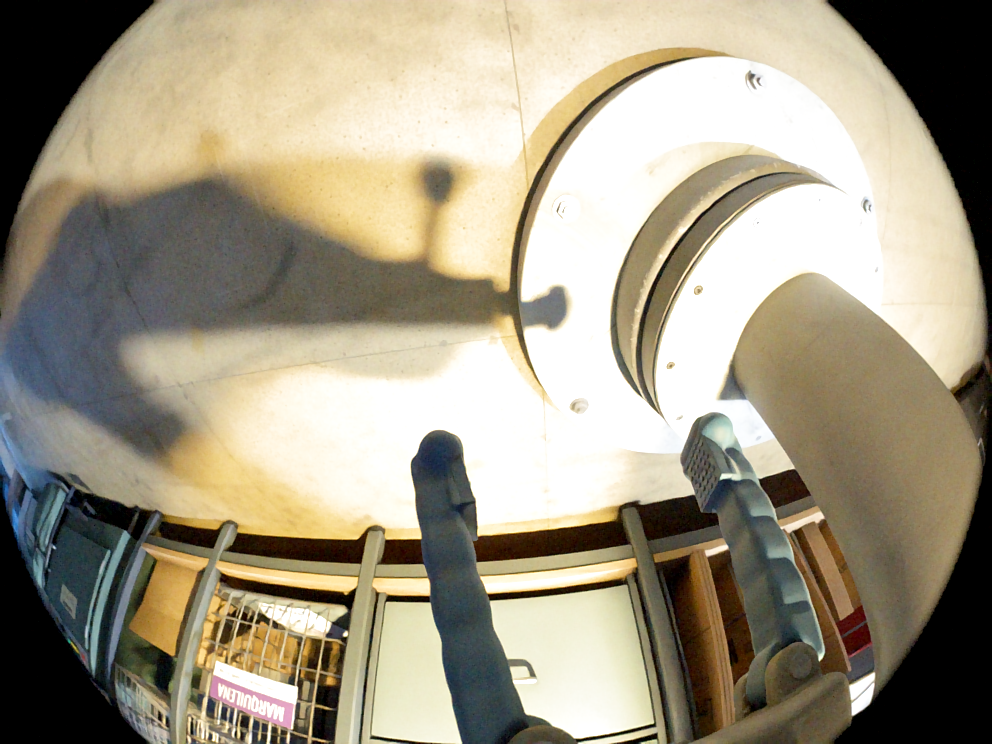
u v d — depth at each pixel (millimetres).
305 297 401
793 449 218
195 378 471
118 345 423
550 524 722
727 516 123
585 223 314
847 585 473
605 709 405
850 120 231
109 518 915
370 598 590
